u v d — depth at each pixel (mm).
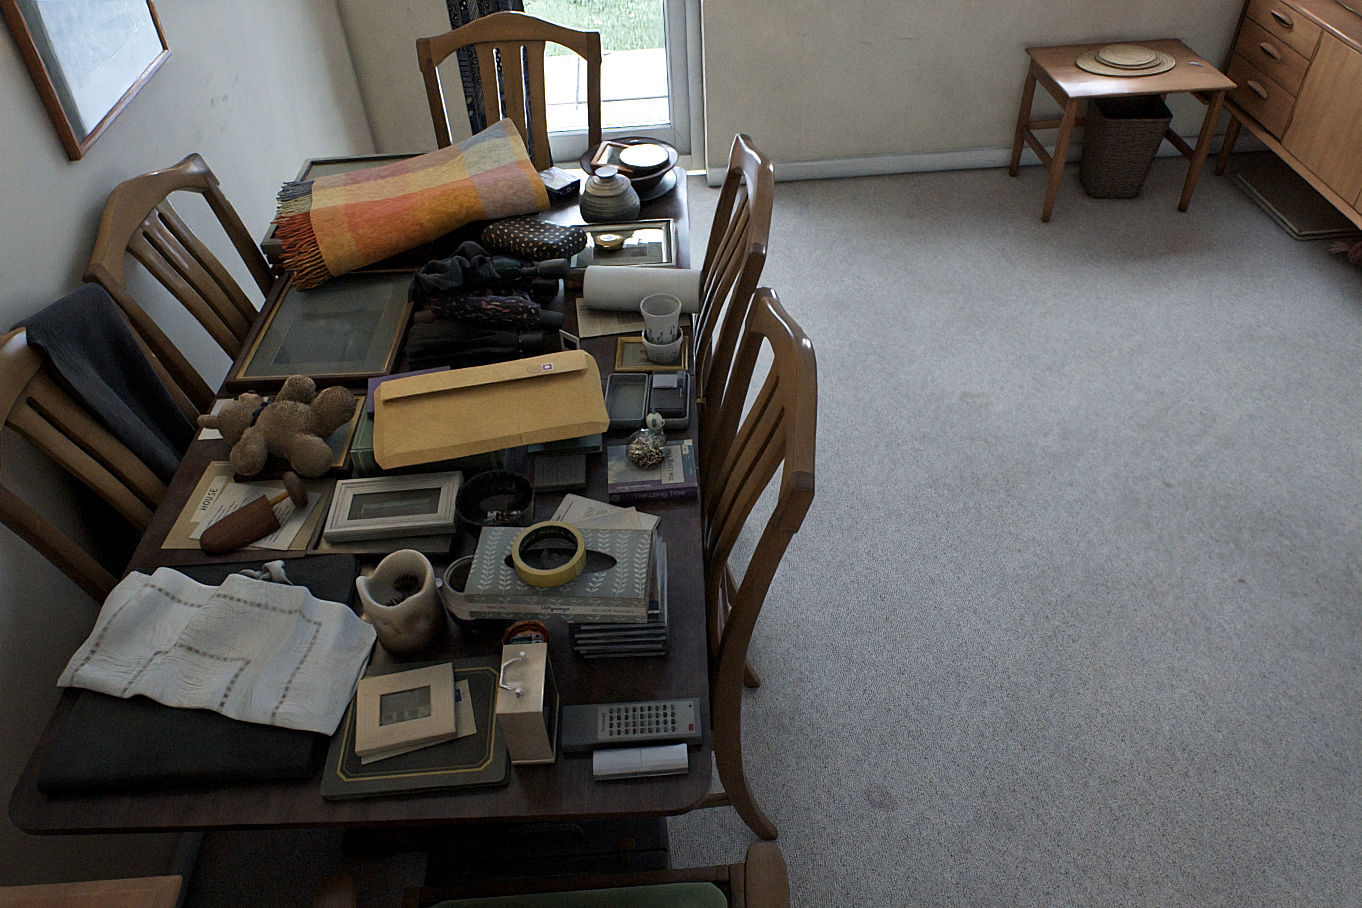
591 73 2425
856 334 3122
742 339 1577
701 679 1305
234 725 1248
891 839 1905
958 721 2090
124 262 1859
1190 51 3474
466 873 1579
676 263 2024
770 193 1693
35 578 1525
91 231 1753
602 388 1767
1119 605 2296
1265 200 3599
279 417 1597
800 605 2337
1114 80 3309
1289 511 2490
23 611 1490
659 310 1790
